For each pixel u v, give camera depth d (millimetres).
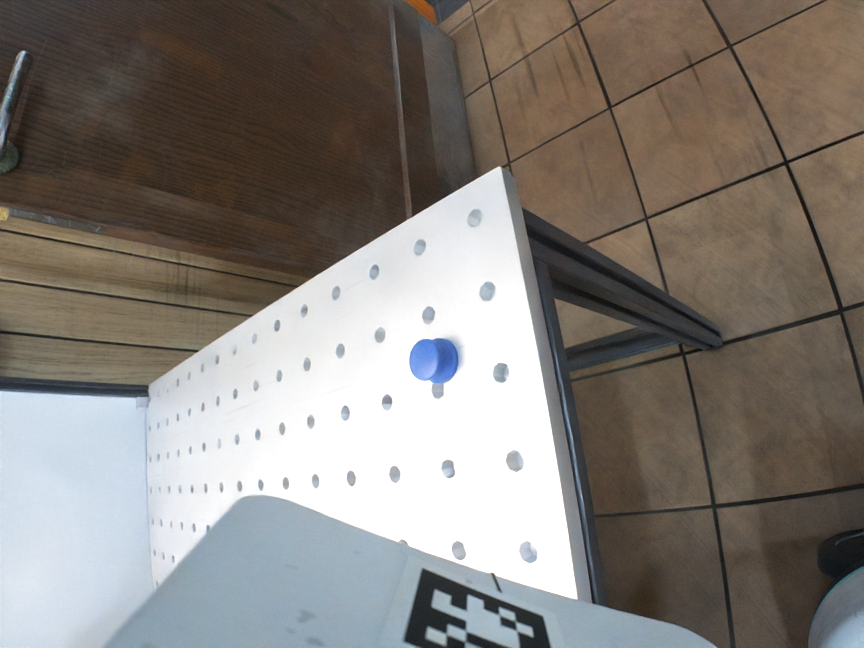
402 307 339
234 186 741
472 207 305
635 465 939
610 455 979
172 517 627
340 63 1009
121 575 651
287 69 885
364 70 1067
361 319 370
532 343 263
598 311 474
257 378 479
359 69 1054
